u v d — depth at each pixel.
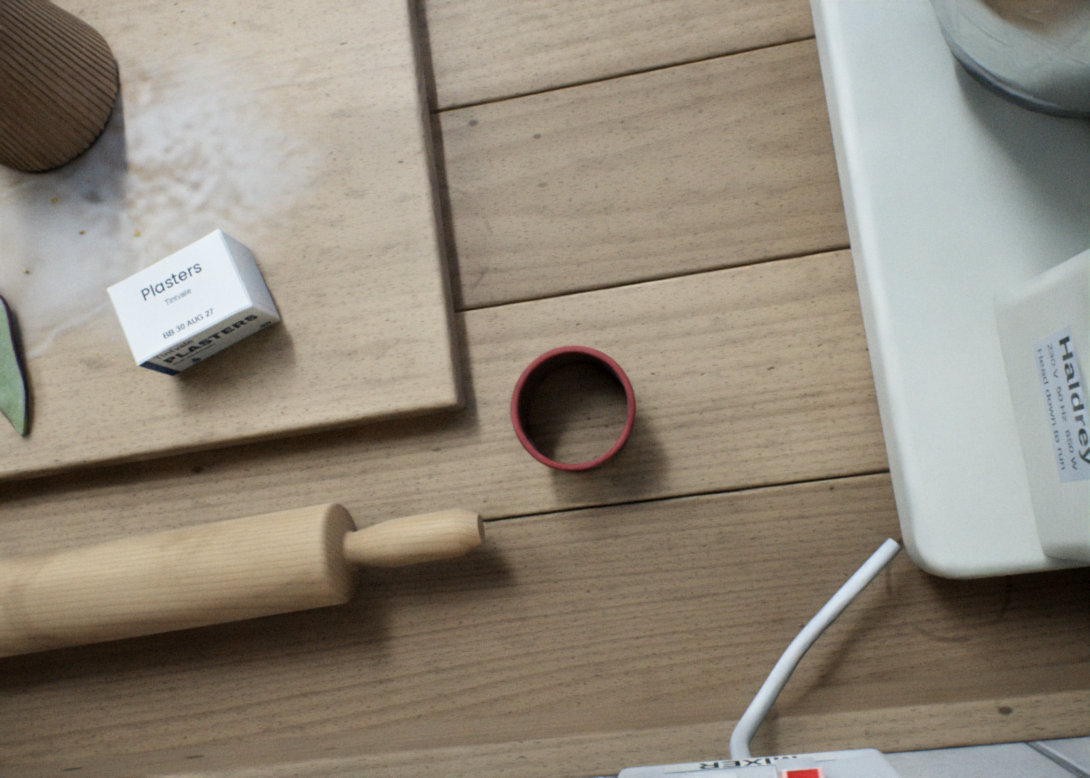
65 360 0.557
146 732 0.542
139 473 0.565
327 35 0.559
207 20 0.573
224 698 0.537
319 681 0.530
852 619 0.489
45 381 0.557
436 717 0.517
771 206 0.526
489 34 0.568
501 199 0.553
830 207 0.521
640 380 0.524
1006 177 0.459
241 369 0.538
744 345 0.518
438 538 0.489
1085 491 0.368
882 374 0.465
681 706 0.474
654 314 0.528
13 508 0.575
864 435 0.501
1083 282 0.345
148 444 0.541
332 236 0.541
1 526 0.575
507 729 0.468
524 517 0.525
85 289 0.561
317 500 0.545
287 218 0.547
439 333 0.522
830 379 0.508
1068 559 0.419
